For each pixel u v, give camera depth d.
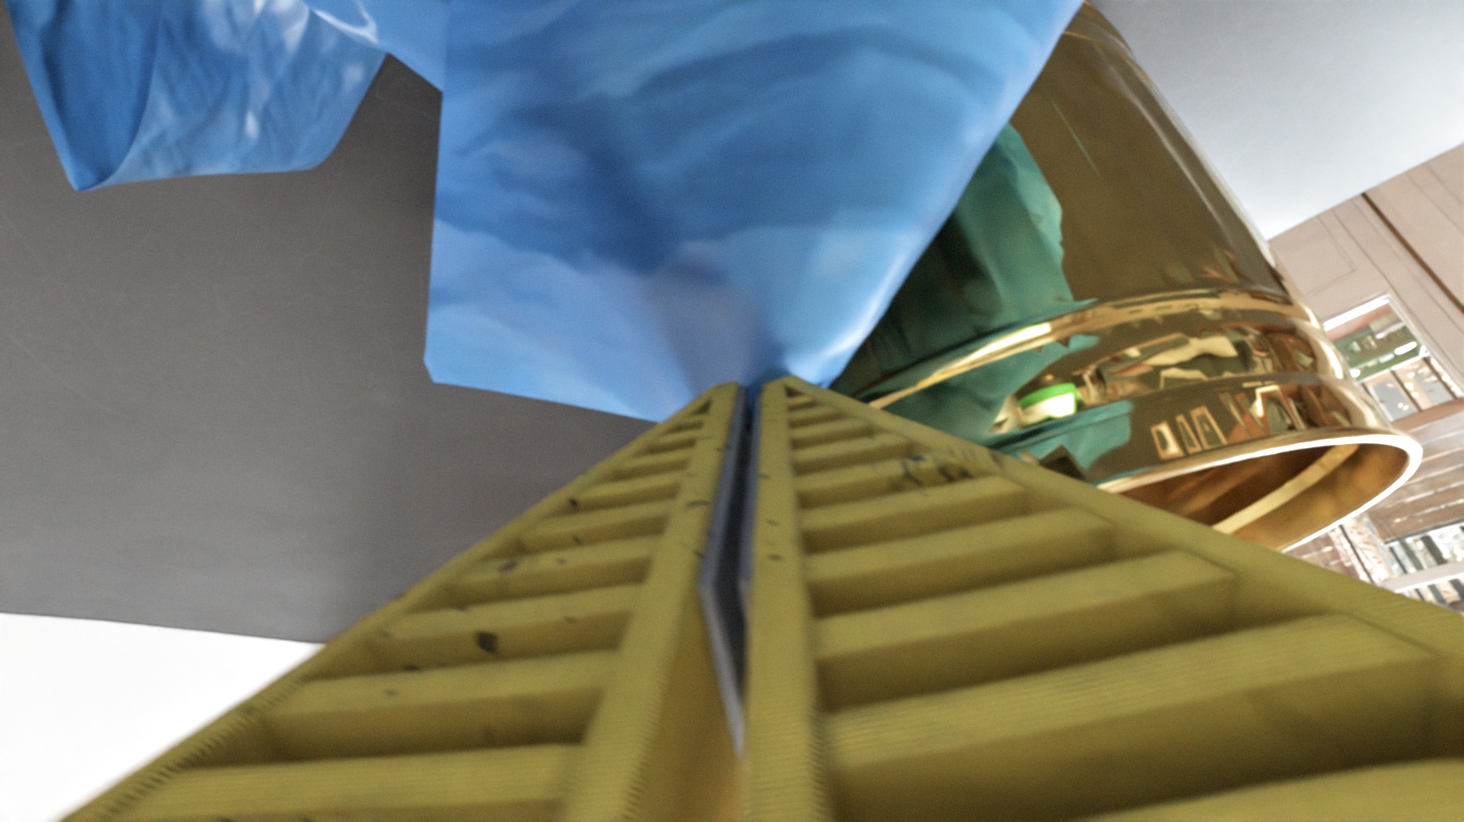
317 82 0.202
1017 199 0.174
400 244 0.288
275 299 0.300
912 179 0.108
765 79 0.116
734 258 0.113
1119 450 0.142
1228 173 0.330
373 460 0.432
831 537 0.050
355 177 0.255
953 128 0.111
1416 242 1.444
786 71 0.114
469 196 0.153
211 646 0.653
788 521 0.052
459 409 0.401
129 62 0.183
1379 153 0.333
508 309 0.149
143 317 0.291
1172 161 0.185
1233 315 0.157
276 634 0.692
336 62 0.203
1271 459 0.250
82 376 0.315
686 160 0.123
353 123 0.235
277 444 0.398
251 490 0.437
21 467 0.369
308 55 0.197
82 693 0.558
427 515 0.510
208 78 0.180
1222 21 0.252
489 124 0.149
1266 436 0.137
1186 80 0.275
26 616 0.550
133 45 0.181
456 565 0.056
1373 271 1.495
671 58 0.127
